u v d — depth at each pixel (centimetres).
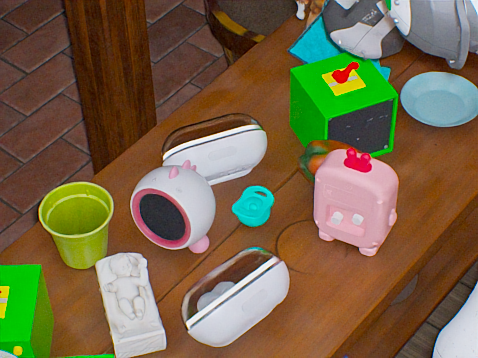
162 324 138.6
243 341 136.6
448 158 157.6
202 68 294.3
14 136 277.9
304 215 150.7
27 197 263.3
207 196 140.9
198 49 299.5
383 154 158.4
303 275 143.5
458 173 155.5
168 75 292.5
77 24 190.8
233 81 170.0
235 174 155.3
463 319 94.1
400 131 161.6
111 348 136.3
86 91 202.4
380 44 125.3
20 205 261.6
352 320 138.4
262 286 133.1
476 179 154.7
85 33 190.8
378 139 156.5
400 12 89.4
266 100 166.9
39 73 294.1
